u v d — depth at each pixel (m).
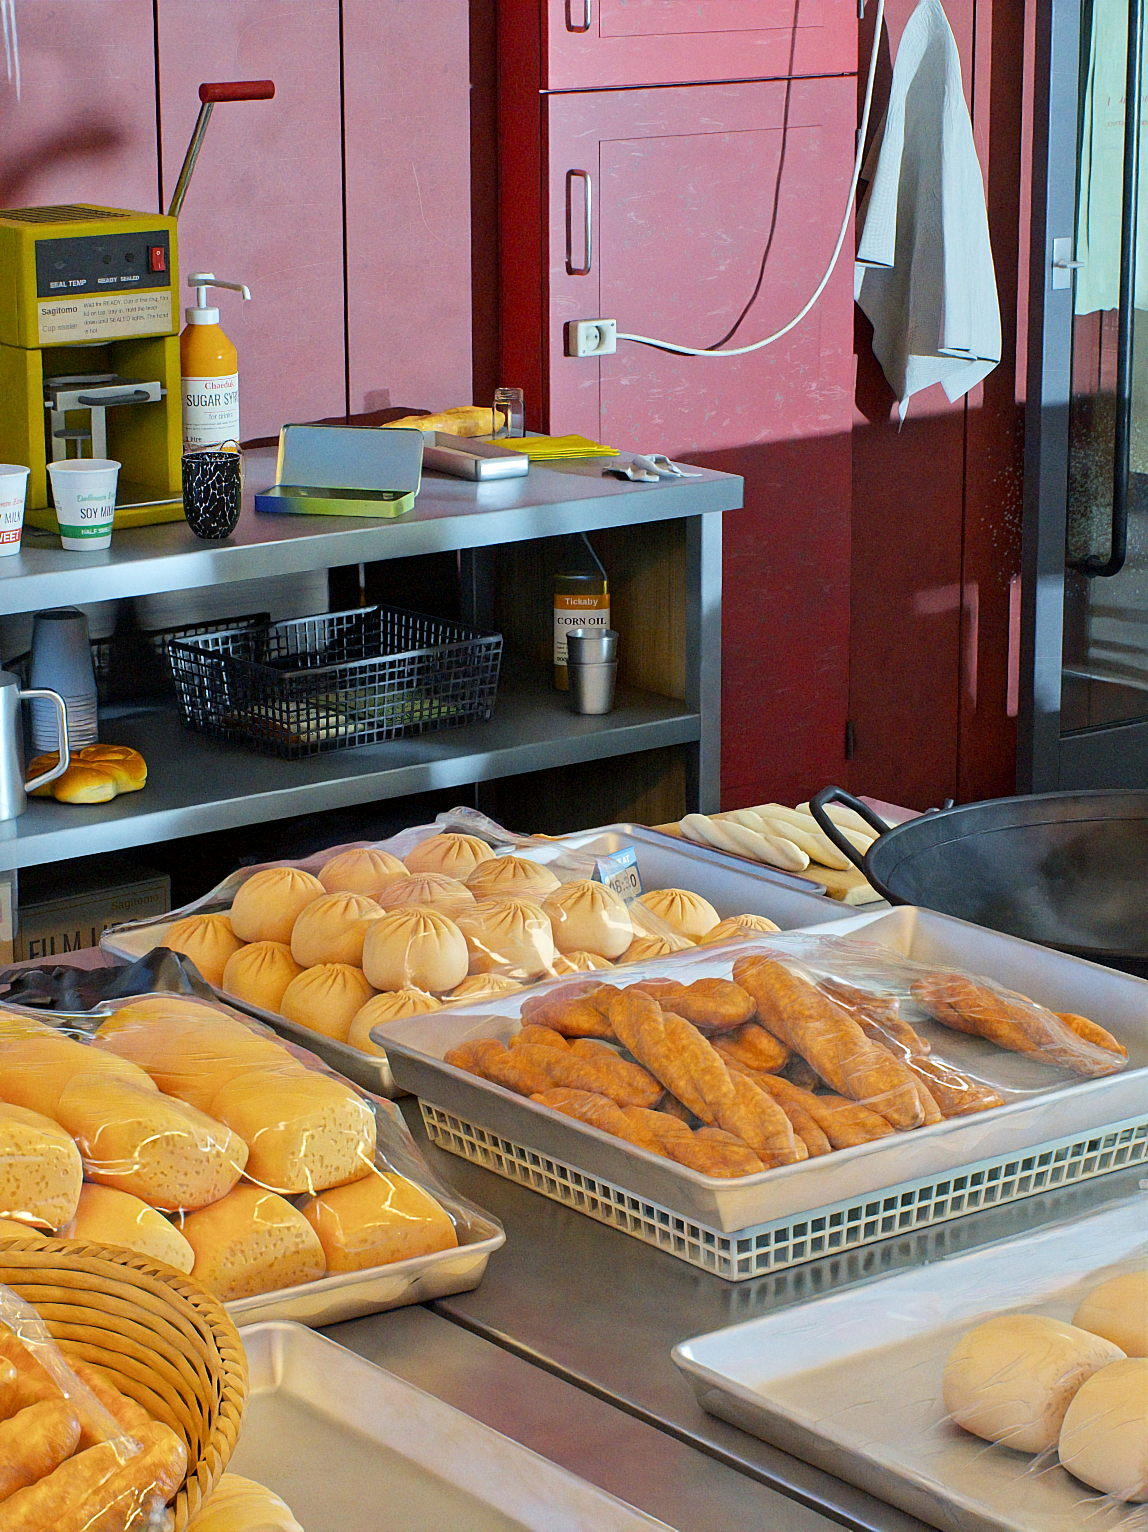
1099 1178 2.707
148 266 4.811
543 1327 2.448
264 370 5.388
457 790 5.684
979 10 6.066
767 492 5.818
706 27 5.577
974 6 6.064
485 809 5.675
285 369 5.409
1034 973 2.949
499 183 5.552
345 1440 2.273
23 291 4.723
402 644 5.296
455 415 5.424
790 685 5.921
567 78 5.446
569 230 5.499
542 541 5.496
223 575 4.670
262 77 5.294
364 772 4.898
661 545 5.279
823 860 3.787
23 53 5.065
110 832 4.671
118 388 4.818
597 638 5.170
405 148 5.460
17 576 4.501
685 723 5.193
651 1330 2.442
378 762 4.948
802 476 5.854
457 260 5.552
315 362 5.437
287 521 4.834
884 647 6.206
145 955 2.905
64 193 5.142
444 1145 2.765
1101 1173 2.711
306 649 5.253
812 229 5.772
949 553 6.254
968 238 5.914
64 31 5.095
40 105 5.095
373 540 4.795
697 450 5.719
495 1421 2.306
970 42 6.068
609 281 5.559
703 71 5.591
